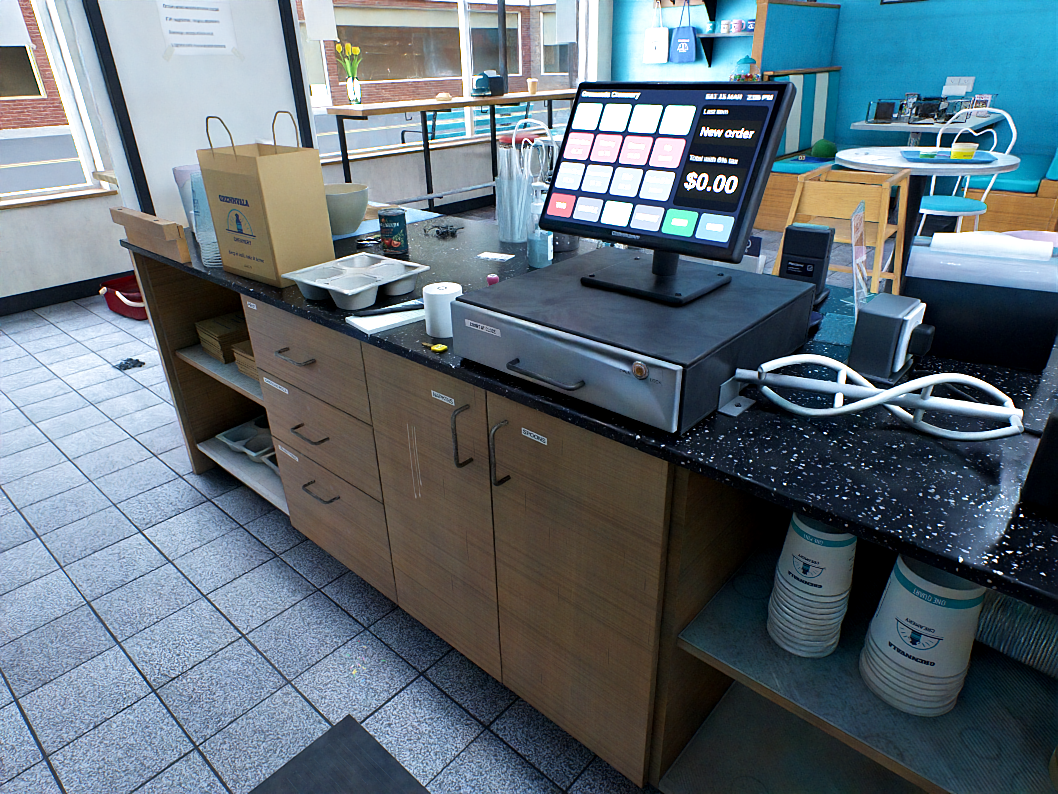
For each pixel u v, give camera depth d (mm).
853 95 5595
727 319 937
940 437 834
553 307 999
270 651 1564
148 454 2372
